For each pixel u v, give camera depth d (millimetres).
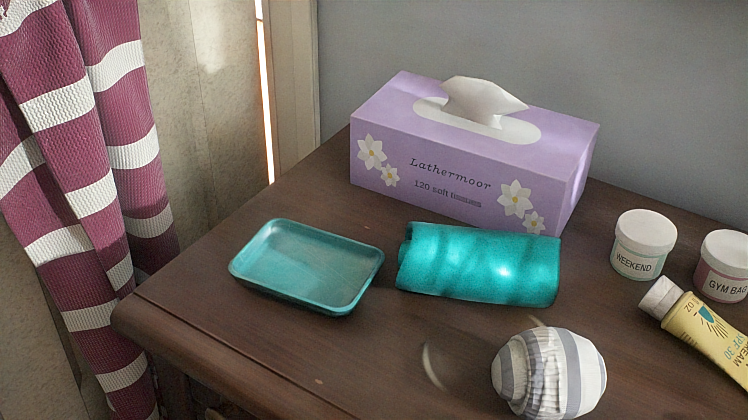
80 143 665
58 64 626
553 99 794
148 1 814
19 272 810
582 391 509
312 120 995
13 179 670
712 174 738
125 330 623
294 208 740
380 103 744
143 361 851
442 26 823
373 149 734
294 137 1041
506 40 788
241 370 577
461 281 606
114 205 720
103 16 665
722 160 724
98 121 674
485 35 799
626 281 666
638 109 745
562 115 734
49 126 649
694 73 695
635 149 771
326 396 557
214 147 996
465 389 565
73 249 734
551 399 509
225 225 717
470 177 693
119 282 760
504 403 555
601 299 646
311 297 635
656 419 546
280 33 950
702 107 707
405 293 647
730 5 645
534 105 811
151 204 794
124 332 624
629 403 557
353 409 548
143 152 752
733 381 576
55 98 640
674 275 673
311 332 608
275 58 979
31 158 678
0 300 803
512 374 521
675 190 770
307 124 1004
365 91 938
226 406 636
